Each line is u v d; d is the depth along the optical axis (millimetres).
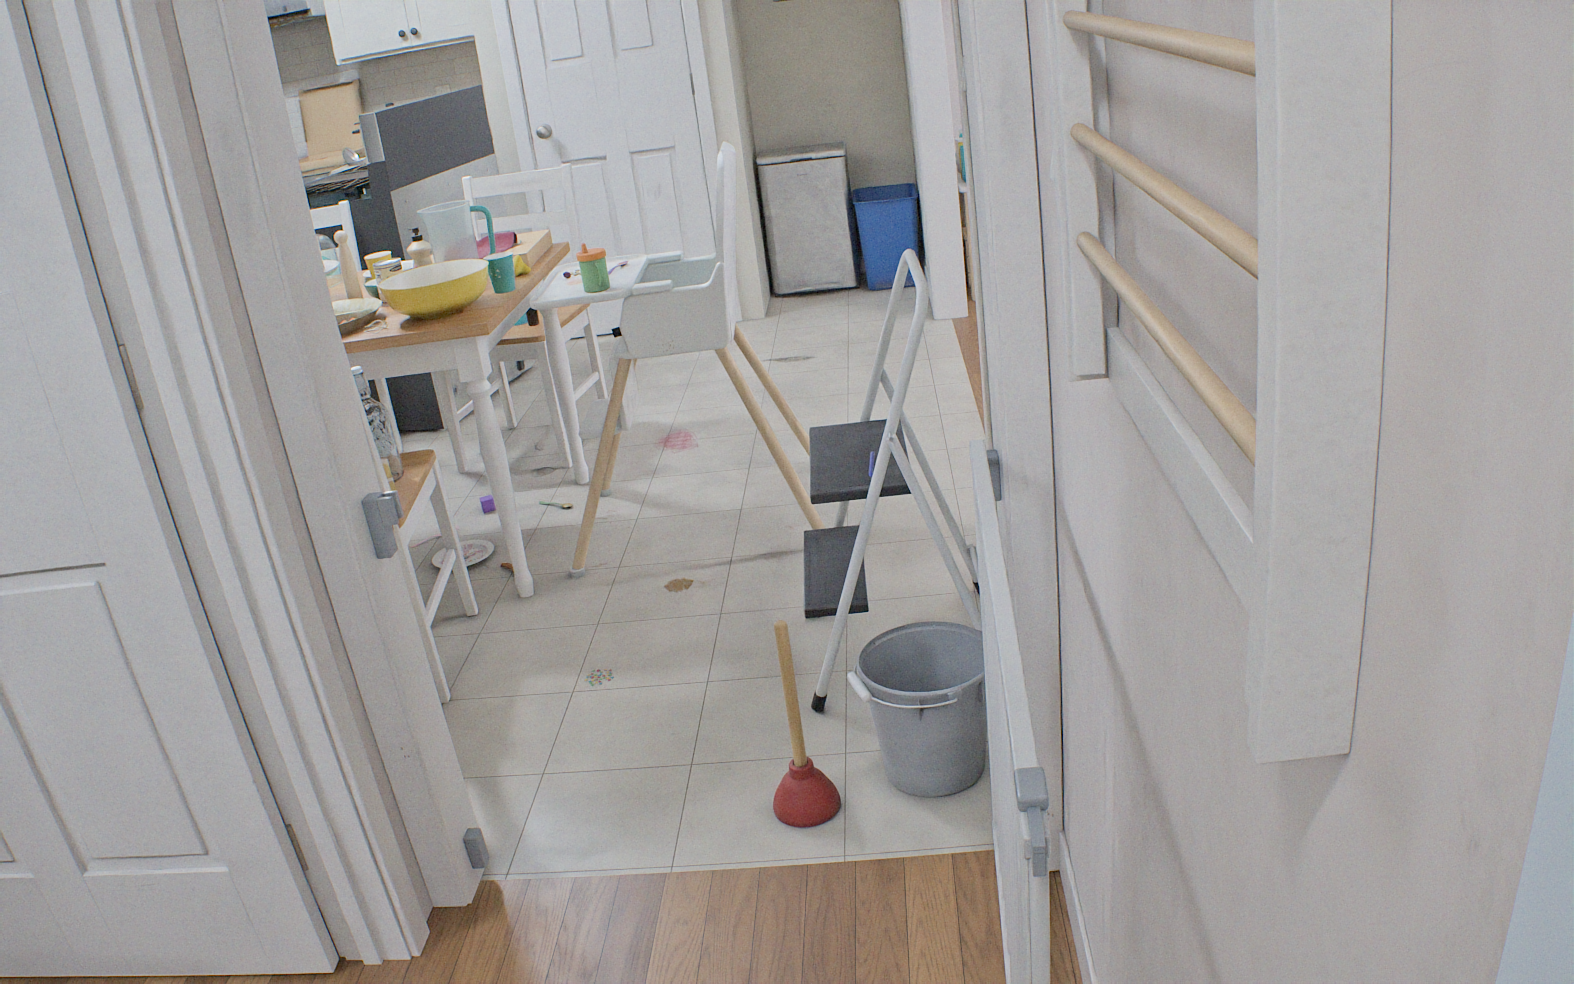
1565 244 343
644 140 5081
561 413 3752
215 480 1603
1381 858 548
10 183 1394
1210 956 930
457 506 3797
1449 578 456
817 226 5545
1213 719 879
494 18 4869
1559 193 342
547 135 5034
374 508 1816
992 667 1677
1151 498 1043
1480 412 416
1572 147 331
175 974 1944
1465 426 430
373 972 1937
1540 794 351
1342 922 608
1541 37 338
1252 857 789
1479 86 383
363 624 1838
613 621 2979
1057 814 1932
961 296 4992
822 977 1833
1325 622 555
